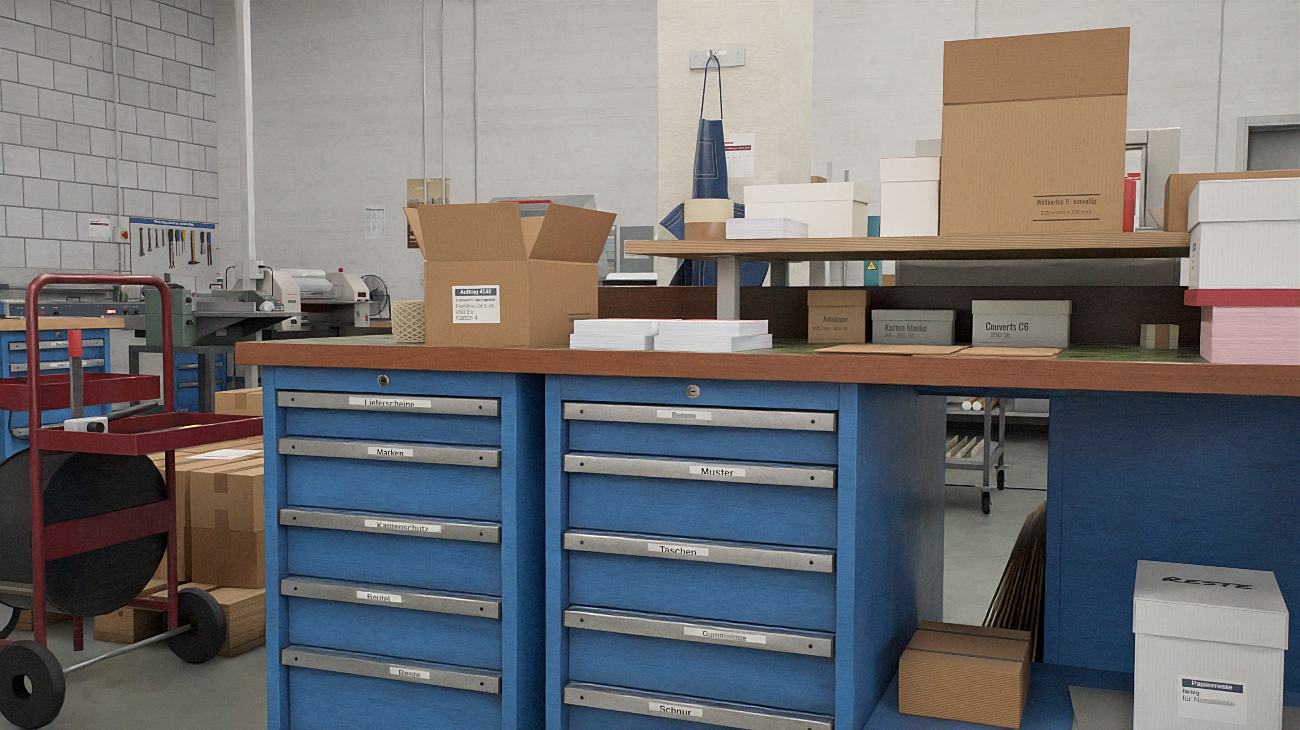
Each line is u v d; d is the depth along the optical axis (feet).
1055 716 7.097
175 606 10.118
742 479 6.774
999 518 17.087
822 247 7.401
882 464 7.264
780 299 9.020
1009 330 7.661
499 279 7.245
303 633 8.079
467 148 32.844
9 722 8.911
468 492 7.544
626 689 7.224
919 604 9.712
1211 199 5.739
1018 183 6.996
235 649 10.509
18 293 28.061
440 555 7.647
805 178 14.344
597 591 7.254
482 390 7.358
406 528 7.620
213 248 35.824
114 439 8.480
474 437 7.504
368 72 33.854
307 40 34.535
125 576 9.693
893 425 7.589
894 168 7.367
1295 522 7.912
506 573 7.370
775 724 6.792
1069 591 8.453
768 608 6.861
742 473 6.771
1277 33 25.556
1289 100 25.546
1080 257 8.474
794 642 6.722
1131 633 8.321
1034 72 6.925
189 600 10.224
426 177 33.374
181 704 9.272
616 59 31.077
